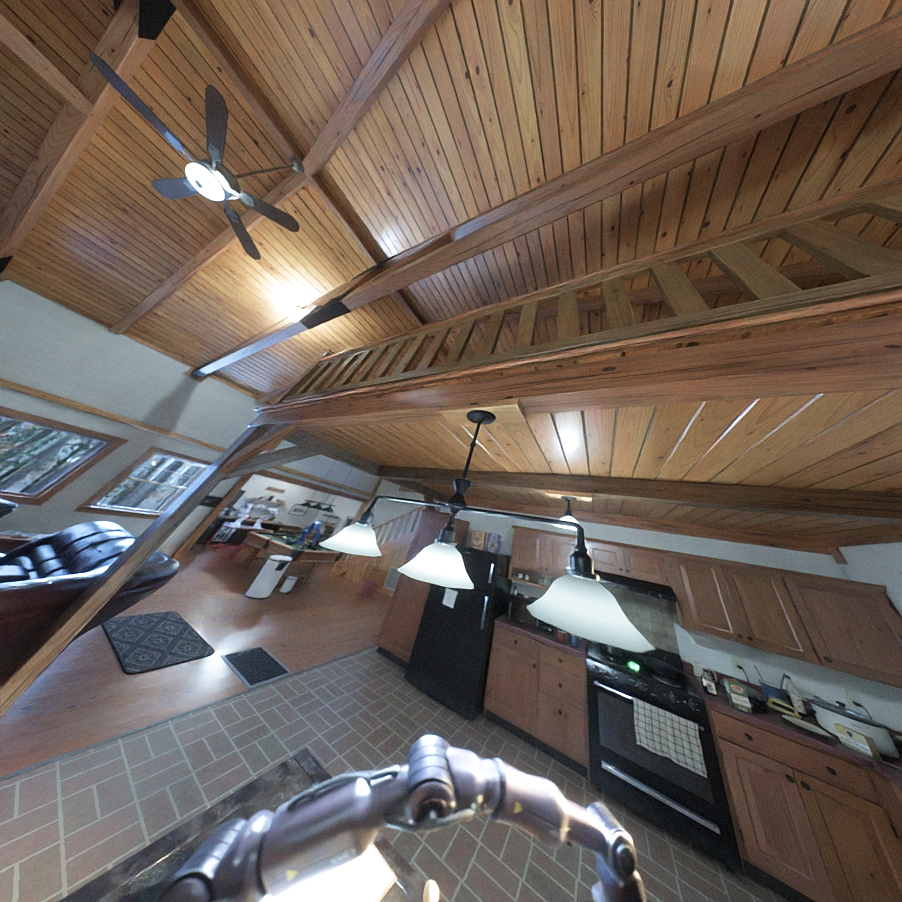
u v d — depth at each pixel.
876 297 0.564
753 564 2.271
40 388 3.573
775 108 1.055
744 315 0.781
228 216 2.184
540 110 1.651
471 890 1.119
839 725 1.582
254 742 1.578
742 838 1.439
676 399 0.751
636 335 0.922
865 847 1.305
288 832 0.314
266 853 0.303
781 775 1.510
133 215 2.961
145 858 0.501
